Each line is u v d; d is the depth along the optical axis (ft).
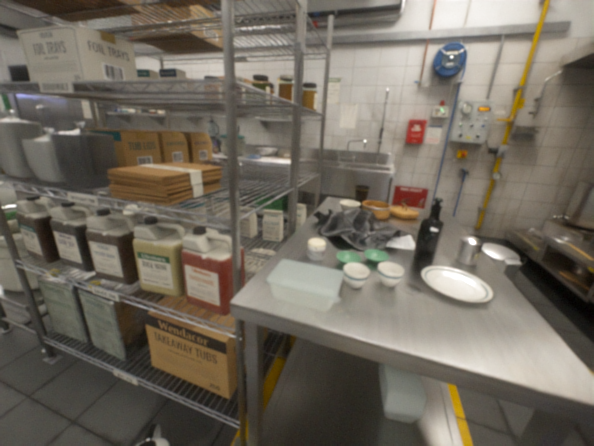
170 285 2.929
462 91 8.941
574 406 1.387
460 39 8.543
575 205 7.989
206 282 2.647
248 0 10.312
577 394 1.403
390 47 9.238
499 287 2.407
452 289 2.312
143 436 3.293
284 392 3.224
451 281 2.443
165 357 3.519
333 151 10.928
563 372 1.536
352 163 10.425
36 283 4.302
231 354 3.173
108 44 2.589
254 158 10.151
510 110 8.670
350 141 10.226
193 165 3.152
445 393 3.319
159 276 2.926
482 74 8.628
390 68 9.430
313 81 10.426
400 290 2.278
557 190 8.902
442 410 3.107
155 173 2.494
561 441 1.556
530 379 1.479
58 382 3.916
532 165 8.921
